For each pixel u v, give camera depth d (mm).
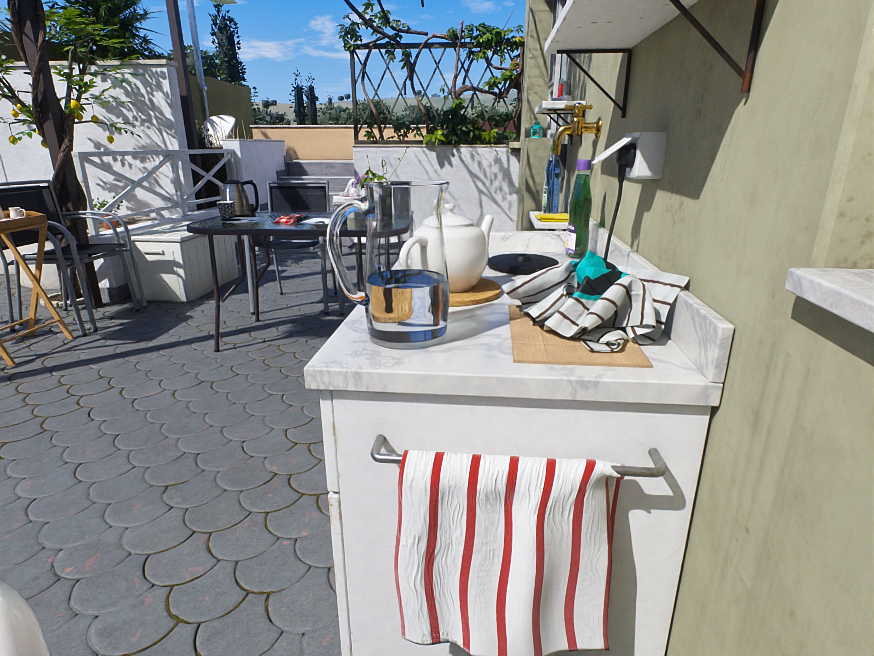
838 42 415
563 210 1977
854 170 410
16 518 1643
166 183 5050
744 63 571
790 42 483
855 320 355
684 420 623
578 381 606
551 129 4211
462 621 676
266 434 2125
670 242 789
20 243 3256
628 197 1040
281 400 2401
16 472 1873
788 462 466
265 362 2821
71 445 2045
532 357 653
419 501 611
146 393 2468
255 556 1497
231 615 1305
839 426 400
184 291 3868
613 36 931
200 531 1590
